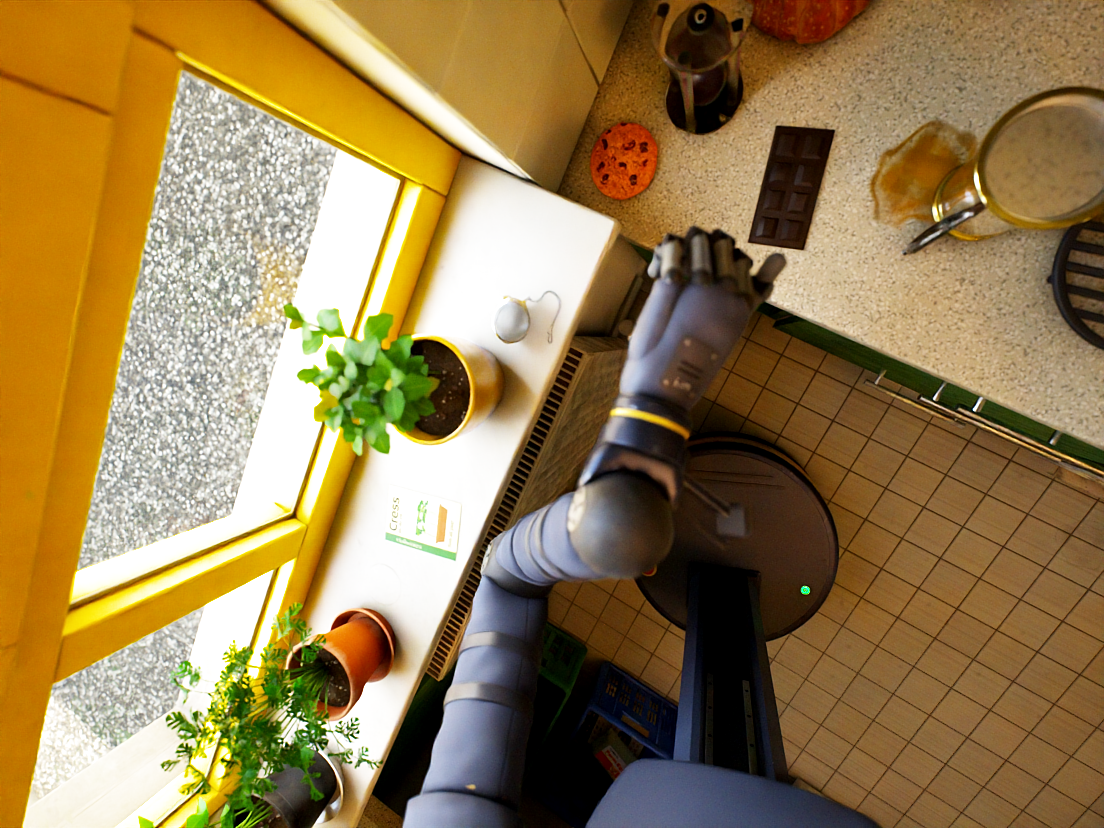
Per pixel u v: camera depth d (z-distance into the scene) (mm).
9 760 430
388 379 413
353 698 633
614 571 328
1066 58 498
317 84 401
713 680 870
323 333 449
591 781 1782
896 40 539
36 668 412
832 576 1215
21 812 467
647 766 479
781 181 582
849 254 575
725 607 1113
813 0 516
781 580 1251
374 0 302
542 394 619
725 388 1488
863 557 1425
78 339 329
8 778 437
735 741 742
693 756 715
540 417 893
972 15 517
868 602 1435
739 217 606
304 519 686
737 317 348
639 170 625
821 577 1221
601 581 1681
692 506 1298
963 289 546
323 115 418
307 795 738
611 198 650
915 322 563
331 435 655
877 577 1420
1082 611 1282
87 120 266
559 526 377
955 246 544
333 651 634
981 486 1318
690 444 1362
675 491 351
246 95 382
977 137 527
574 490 1674
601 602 1690
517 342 618
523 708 481
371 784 784
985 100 521
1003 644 1344
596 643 1714
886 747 1465
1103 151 407
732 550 1279
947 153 536
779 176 581
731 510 383
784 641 1520
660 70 614
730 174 604
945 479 1341
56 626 411
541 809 1694
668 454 332
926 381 905
